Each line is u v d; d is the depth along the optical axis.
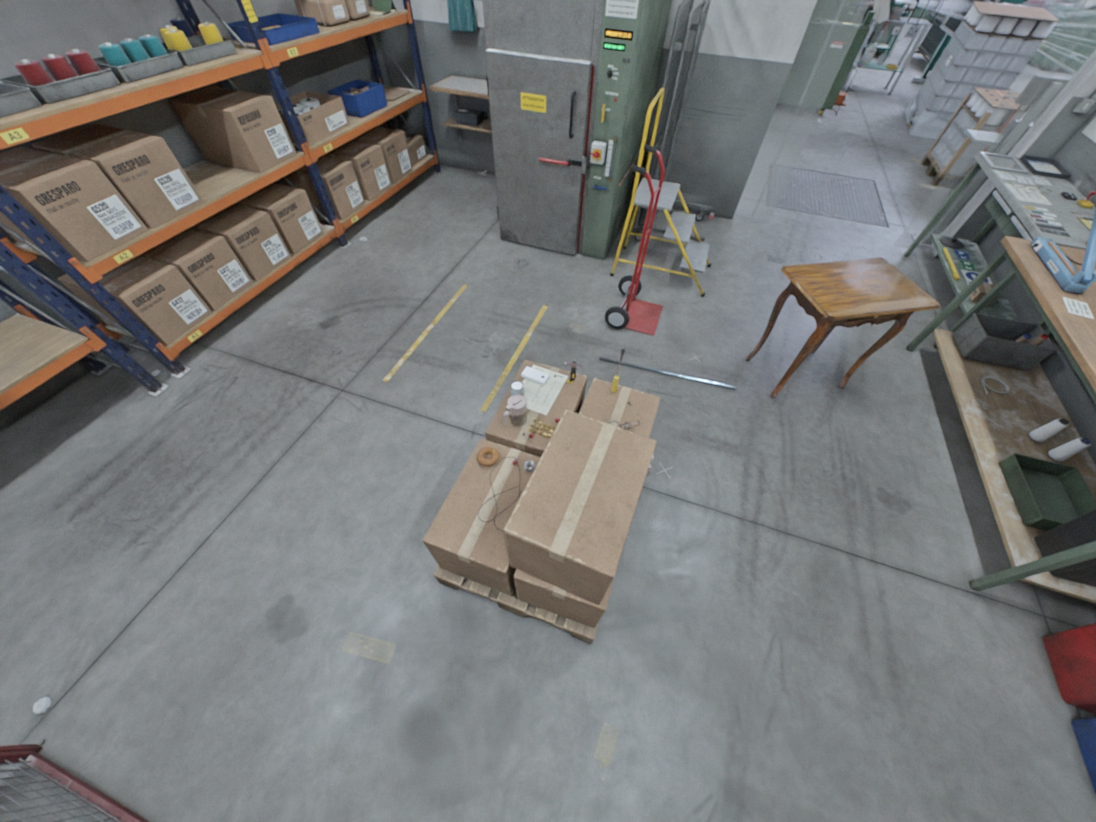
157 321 2.577
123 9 2.445
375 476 2.350
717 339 3.169
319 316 3.198
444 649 1.827
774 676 1.800
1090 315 2.002
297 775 1.555
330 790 1.532
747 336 3.201
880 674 1.817
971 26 5.501
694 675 1.794
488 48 2.890
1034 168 3.066
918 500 2.357
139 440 2.452
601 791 1.553
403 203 4.373
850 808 1.544
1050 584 1.863
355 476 2.346
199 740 1.610
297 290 3.393
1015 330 2.780
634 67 2.744
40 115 1.892
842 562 2.121
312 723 1.653
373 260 3.695
